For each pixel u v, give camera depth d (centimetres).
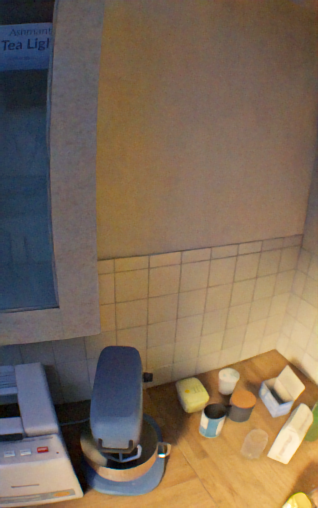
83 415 95.9
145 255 94.3
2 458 50.7
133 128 81.9
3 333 49.9
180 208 94.7
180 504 64.6
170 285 100.8
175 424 95.5
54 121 43.5
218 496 67.1
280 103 97.3
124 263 92.1
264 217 108.7
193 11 76.8
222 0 78.6
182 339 110.4
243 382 116.0
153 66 78.4
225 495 67.3
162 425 94.8
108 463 73.8
